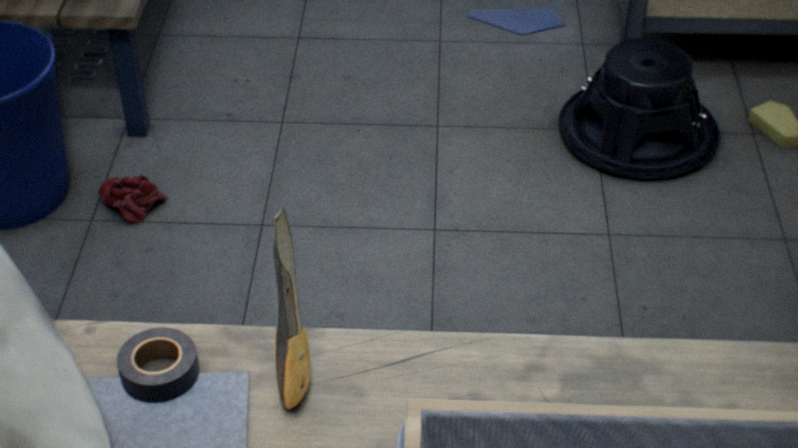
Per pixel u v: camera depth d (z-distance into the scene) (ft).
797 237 7.354
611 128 7.769
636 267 7.156
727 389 2.767
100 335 2.905
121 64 7.767
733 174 7.823
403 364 2.830
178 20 9.294
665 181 7.771
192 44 9.034
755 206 7.578
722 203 7.602
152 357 2.831
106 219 7.509
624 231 7.402
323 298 6.968
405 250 7.279
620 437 2.423
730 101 8.445
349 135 8.161
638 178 7.741
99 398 2.744
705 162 7.858
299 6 9.445
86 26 7.548
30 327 2.380
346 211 7.558
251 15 9.346
